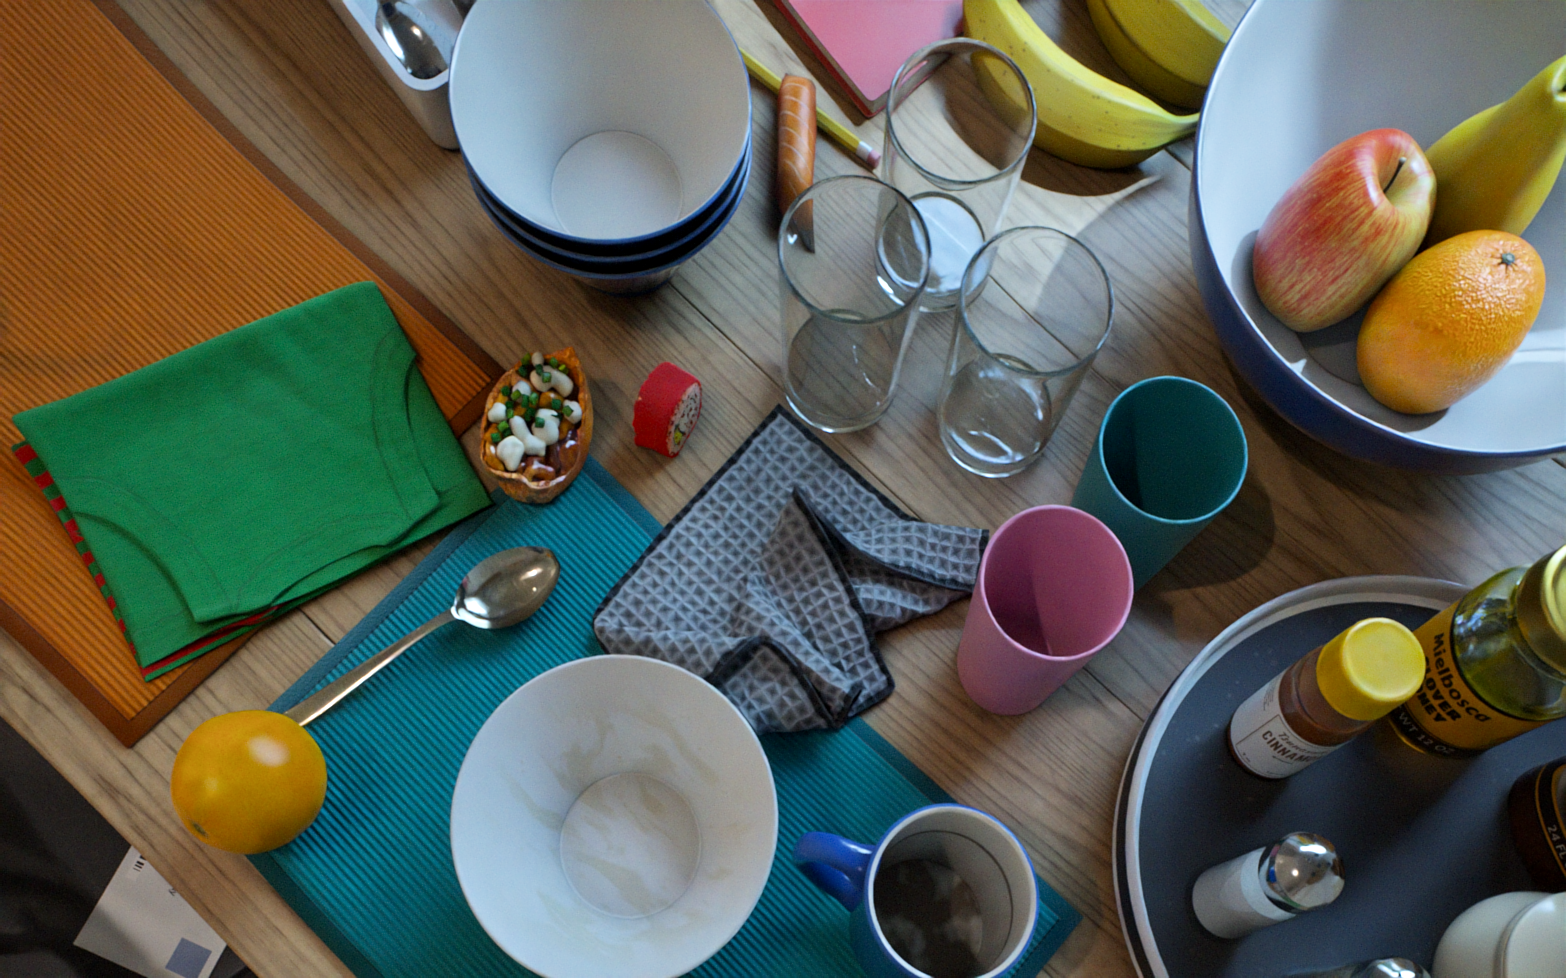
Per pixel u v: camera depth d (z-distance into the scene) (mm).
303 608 557
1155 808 530
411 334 589
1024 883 452
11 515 555
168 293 586
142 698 540
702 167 565
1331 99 603
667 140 582
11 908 807
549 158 576
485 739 480
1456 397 563
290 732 492
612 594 559
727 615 562
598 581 566
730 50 540
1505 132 537
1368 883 527
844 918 535
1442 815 537
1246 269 596
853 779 551
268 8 626
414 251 603
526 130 563
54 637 544
